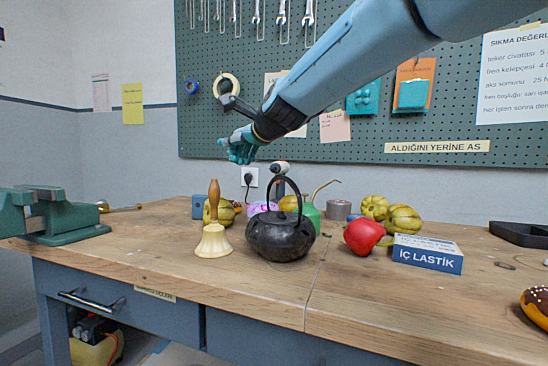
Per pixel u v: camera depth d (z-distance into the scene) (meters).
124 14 1.170
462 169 0.778
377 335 0.294
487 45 0.698
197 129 1.081
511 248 0.577
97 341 1.052
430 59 0.718
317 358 0.364
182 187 1.183
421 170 0.818
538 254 0.543
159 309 0.469
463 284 0.398
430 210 0.824
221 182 1.101
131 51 1.184
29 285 1.230
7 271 1.147
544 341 0.274
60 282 0.575
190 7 1.015
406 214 0.607
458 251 0.441
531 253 0.548
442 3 0.161
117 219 0.726
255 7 0.877
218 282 0.380
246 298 0.354
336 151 0.884
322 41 0.272
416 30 0.191
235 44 0.967
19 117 1.146
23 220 0.479
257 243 0.434
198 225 0.689
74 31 1.301
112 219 0.725
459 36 0.179
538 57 0.664
